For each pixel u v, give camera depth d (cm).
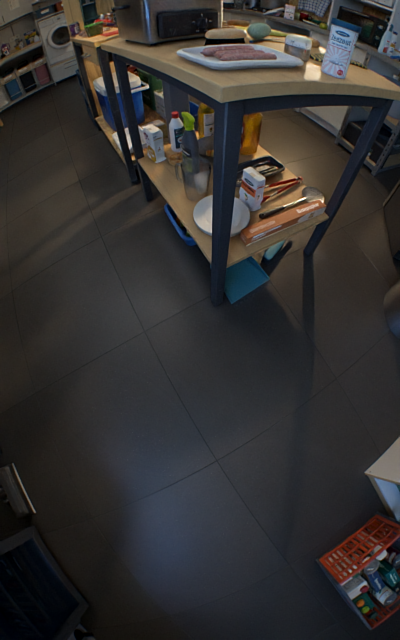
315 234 108.9
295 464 88.9
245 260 120.9
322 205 91.5
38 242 126.0
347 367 103.1
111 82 79.4
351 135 151.3
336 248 125.7
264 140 161.2
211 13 34.6
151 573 69.6
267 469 88.4
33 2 100.4
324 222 99.4
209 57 33.5
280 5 115.7
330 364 103.7
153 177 101.7
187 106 100.8
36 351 103.3
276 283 117.1
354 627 49.3
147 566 71.0
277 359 104.5
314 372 102.5
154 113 154.0
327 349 106.1
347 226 132.0
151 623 56.9
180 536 77.5
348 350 105.9
